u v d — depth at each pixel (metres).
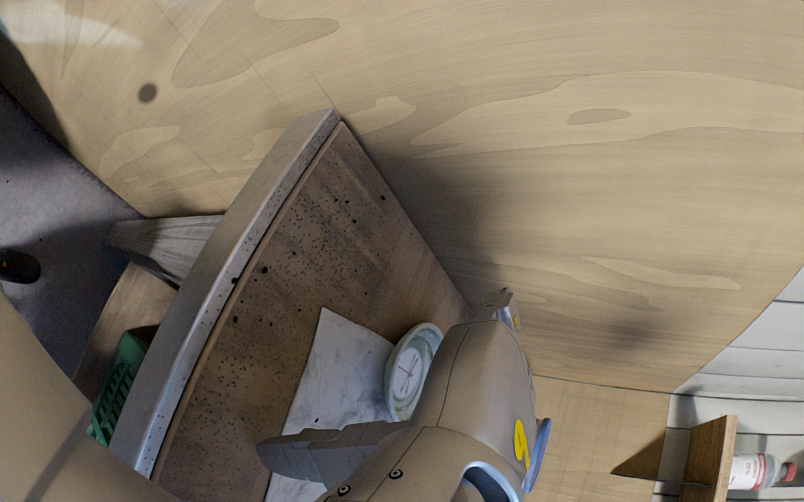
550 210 0.259
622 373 0.549
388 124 0.239
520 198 0.260
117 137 0.398
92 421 0.443
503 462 0.095
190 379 0.139
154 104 0.297
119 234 0.566
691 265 0.243
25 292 0.474
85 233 0.612
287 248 0.188
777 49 0.084
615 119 0.168
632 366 0.501
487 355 0.136
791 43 0.077
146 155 0.419
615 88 0.152
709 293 0.262
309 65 0.208
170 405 0.128
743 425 0.452
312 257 0.206
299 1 0.164
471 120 0.211
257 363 0.173
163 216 0.674
